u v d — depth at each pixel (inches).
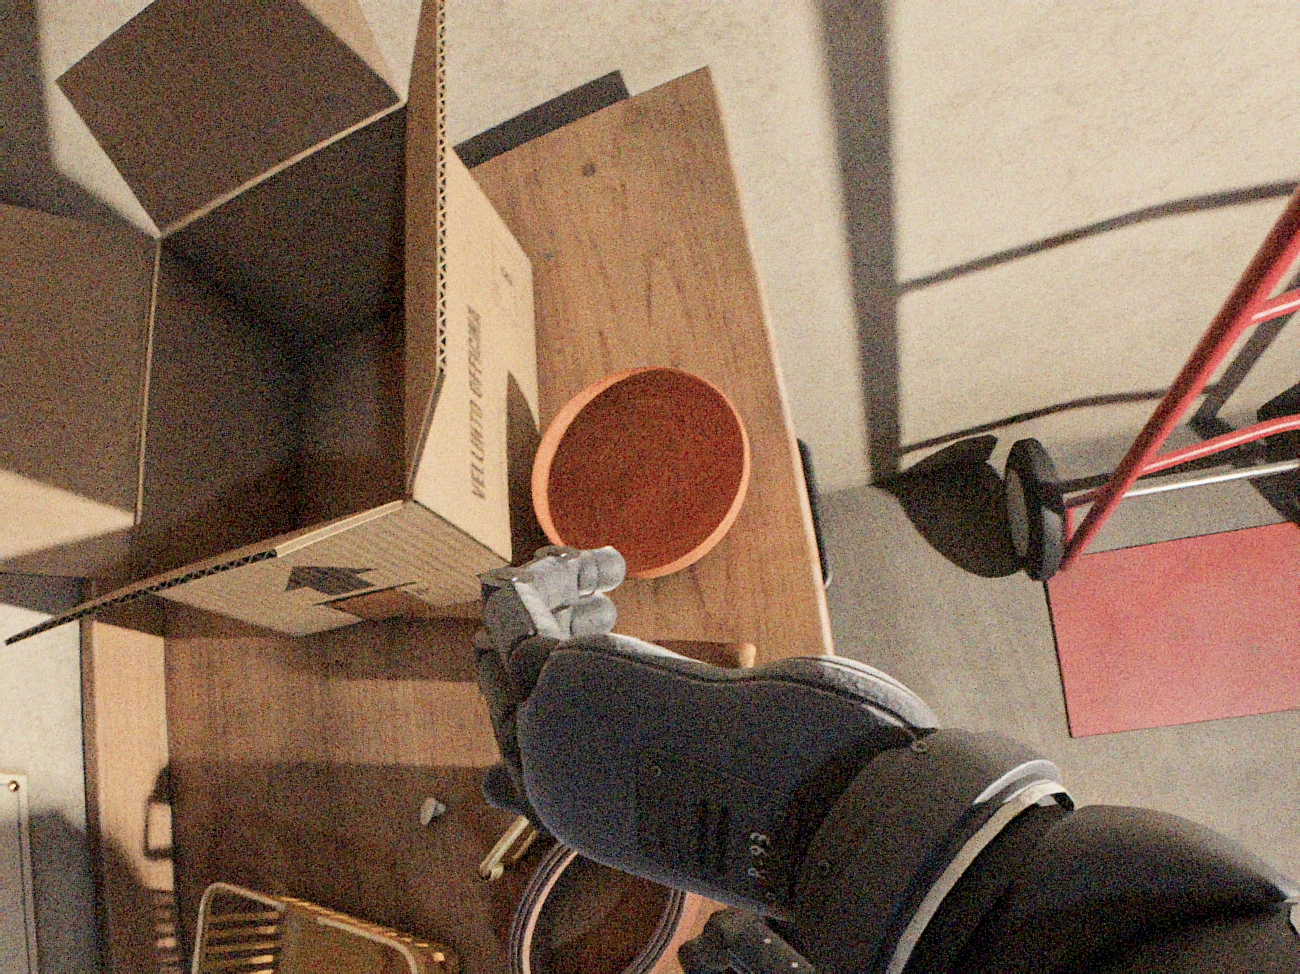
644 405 16.54
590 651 7.38
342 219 16.80
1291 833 36.75
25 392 15.29
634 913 17.96
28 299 15.25
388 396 20.60
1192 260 25.67
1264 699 37.10
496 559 16.64
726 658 16.81
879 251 25.89
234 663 23.07
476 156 20.95
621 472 17.55
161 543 17.31
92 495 16.07
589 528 17.49
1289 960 3.64
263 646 22.58
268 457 20.65
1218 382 34.25
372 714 20.92
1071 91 18.80
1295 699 36.41
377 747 20.85
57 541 15.71
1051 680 42.21
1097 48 17.40
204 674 23.62
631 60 18.06
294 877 22.05
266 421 20.55
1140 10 16.23
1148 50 17.33
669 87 17.30
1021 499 37.66
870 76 18.63
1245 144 20.17
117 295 16.24
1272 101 18.55
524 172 19.05
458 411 15.00
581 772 7.72
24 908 19.70
